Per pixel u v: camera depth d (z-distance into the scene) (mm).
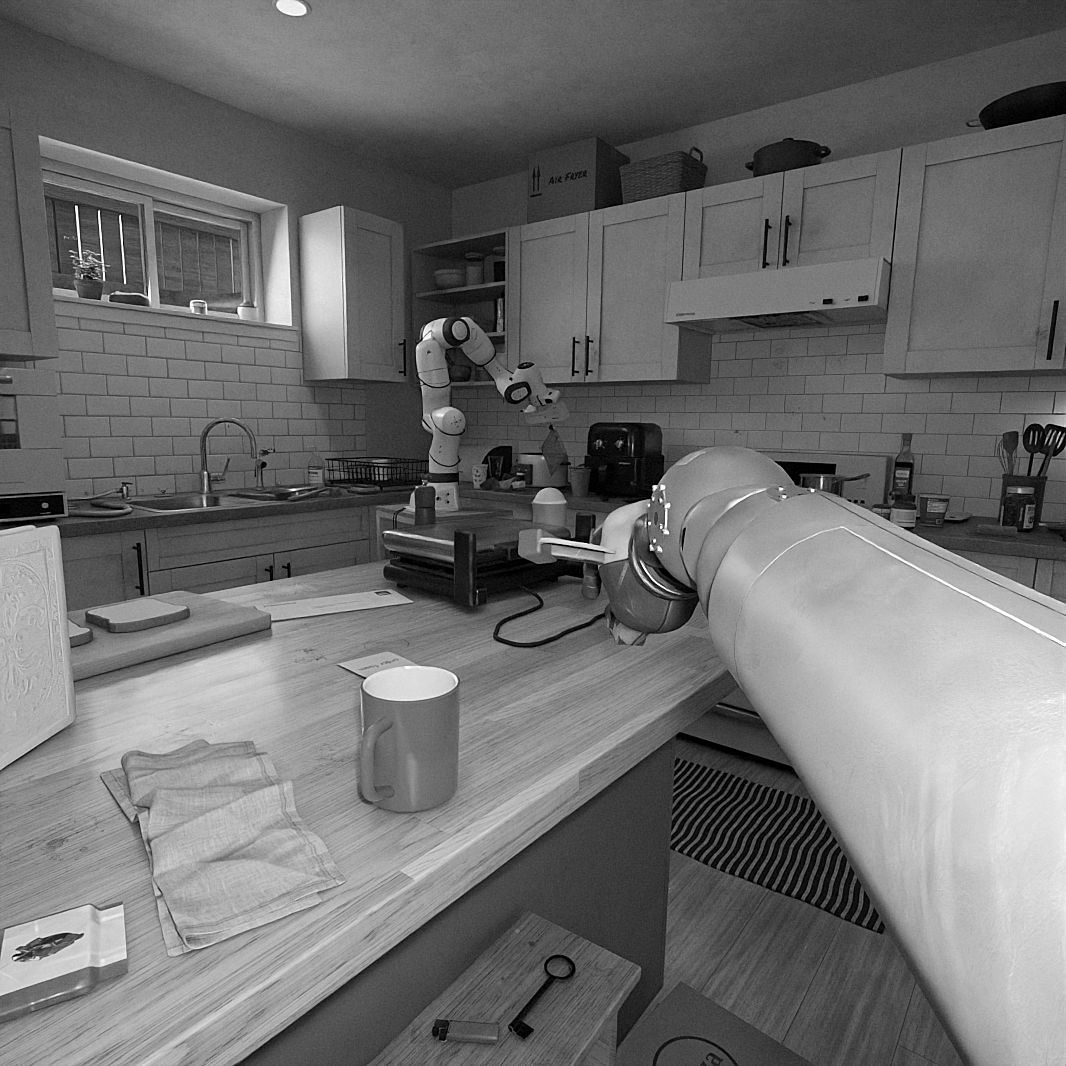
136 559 2214
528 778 615
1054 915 79
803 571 194
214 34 2335
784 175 2482
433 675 612
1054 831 85
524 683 839
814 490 281
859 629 152
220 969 397
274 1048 721
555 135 3114
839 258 2404
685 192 2714
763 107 2809
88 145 2484
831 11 2153
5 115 2029
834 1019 1452
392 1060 793
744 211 2591
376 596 1229
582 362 3094
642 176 2865
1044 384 2356
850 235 2382
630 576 445
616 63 2483
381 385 3635
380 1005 837
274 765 632
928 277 2256
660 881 1454
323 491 2999
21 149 2067
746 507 273
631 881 1344
